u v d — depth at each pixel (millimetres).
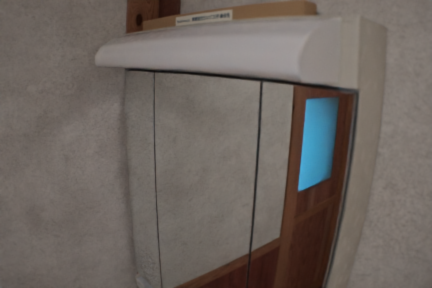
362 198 546
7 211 829
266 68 430
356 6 547
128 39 800
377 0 511
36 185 884
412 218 516
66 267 990
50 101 871
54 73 862
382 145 554
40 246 917
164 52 611
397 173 536
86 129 967
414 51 477
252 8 643
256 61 440
